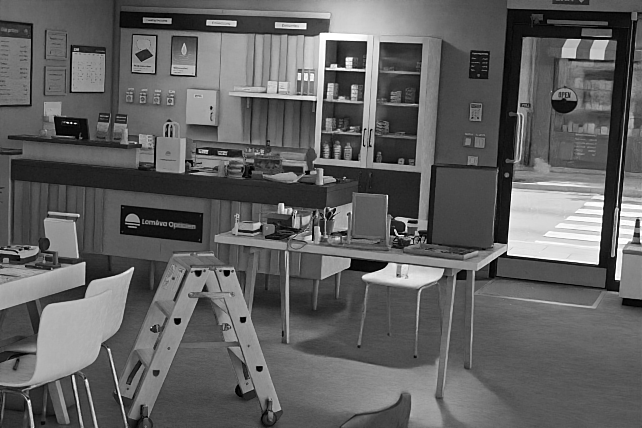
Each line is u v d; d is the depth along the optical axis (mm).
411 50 9764
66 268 5110
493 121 9597
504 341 7400
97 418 5362
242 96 10135
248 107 10299
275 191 7960
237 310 5285
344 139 10053
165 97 10608
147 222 8351
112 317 4890
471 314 6542
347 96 9730
